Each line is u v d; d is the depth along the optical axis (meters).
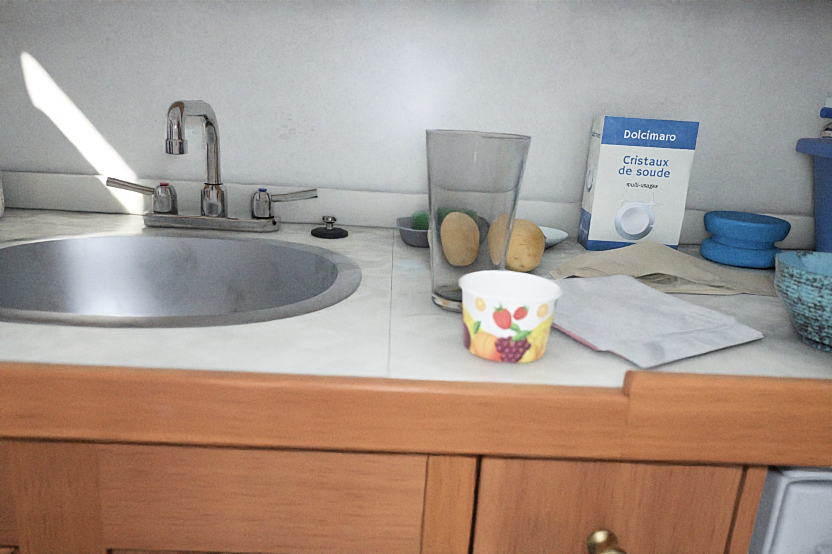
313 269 0.723
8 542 0.466
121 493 0.459
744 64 0.855
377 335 0.488
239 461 0.455
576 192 0.894
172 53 0.828
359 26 0.827
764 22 0.841
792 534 0.496
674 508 0.477
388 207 0.880
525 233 0.678
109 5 0.810
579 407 0.411
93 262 0.735
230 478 0.458
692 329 0.519
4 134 0.849
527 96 0.857
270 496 0.463
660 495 0.473
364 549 0.478
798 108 0.873
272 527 0.470
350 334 0.487
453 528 0.475
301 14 0.821
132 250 0.749
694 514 0.479
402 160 0.875
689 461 0.426
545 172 0.886
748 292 0.670
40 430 0.404
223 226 0.805
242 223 0.805
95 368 0.400
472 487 0.466
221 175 0.872
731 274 0.727
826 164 0.652
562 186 0.892
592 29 0.837
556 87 0.855
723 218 0.787
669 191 0.805
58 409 0.400
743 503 0.477
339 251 0.741
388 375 0.420
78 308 0.732
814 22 0.843
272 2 0.816
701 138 0.880
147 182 0.860
